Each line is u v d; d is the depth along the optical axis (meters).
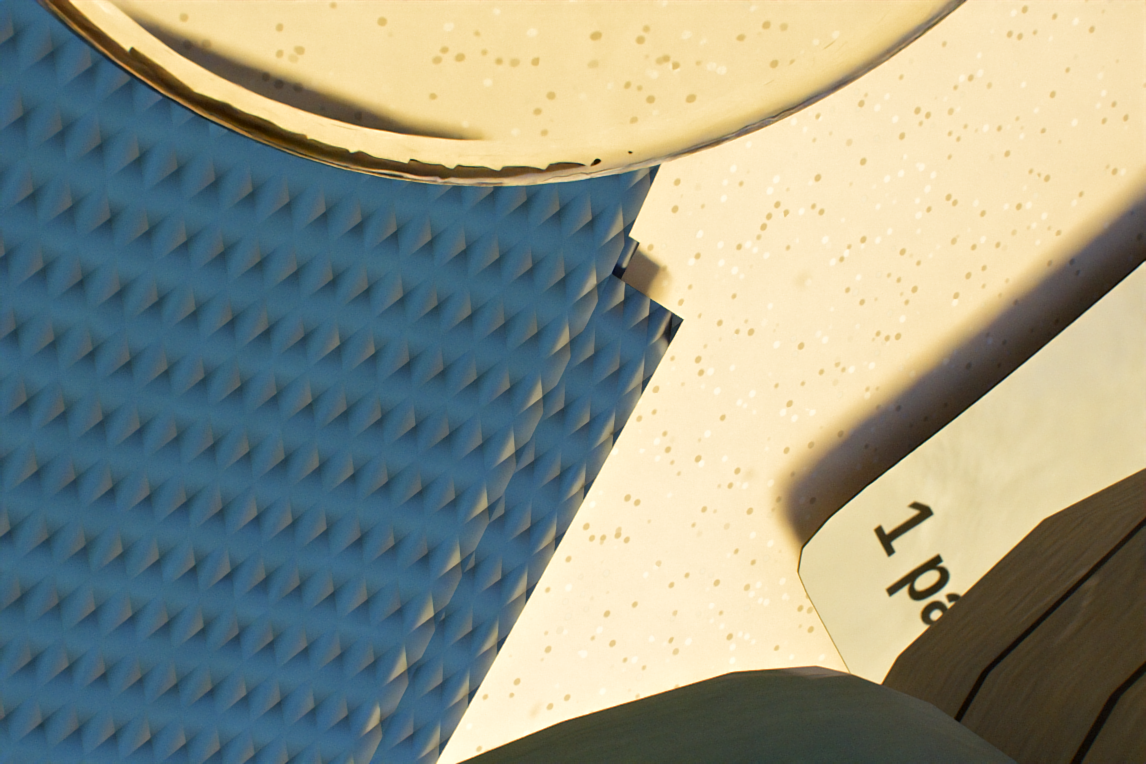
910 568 0.393
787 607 0.402
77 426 0.321
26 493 0.321
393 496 0.346
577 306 0.349
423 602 0.353
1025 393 0.391
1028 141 0.393
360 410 0.339
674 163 0.365
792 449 0.392
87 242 0.313
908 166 0.384
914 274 0.392
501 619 0.365
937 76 0.381
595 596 0.384
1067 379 0.393
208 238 0.321
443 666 0.363
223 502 0.334
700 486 0.386
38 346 0.315
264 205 0.322
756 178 0.372
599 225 0.346
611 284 0.354
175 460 0.329
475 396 0.346
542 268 0.344
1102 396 0.394
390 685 0.355
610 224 0.347
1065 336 0.393
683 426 0.381
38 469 0.321
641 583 0.387
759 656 0.402
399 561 0.349
